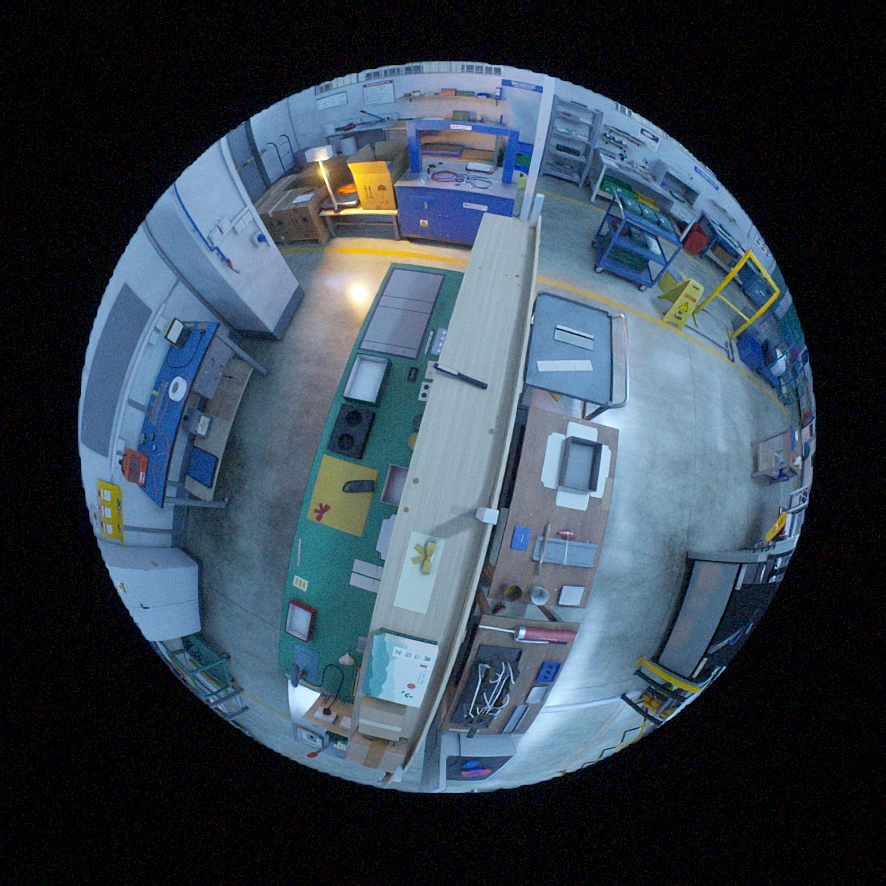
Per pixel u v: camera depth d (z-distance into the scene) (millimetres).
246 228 1381
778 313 2512
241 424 2135
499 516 1798
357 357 1314
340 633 1047
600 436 1290
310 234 2466
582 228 2731
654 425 2129
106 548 567
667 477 2017
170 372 1404
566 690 1570
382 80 1427
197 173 536
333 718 724
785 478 1562
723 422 2137
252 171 2474
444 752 763
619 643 1669
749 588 853
